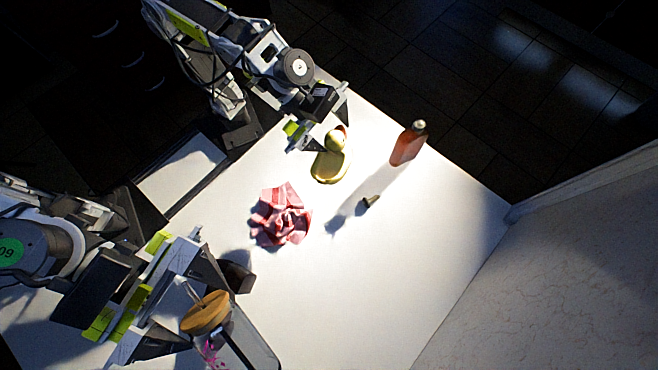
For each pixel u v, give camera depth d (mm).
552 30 1987
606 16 1669
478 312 637
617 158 538
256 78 545
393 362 738
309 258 831
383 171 918
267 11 1960
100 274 277
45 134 1815
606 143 1705
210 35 507
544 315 449
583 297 408
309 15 2110
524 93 1837
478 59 1938
